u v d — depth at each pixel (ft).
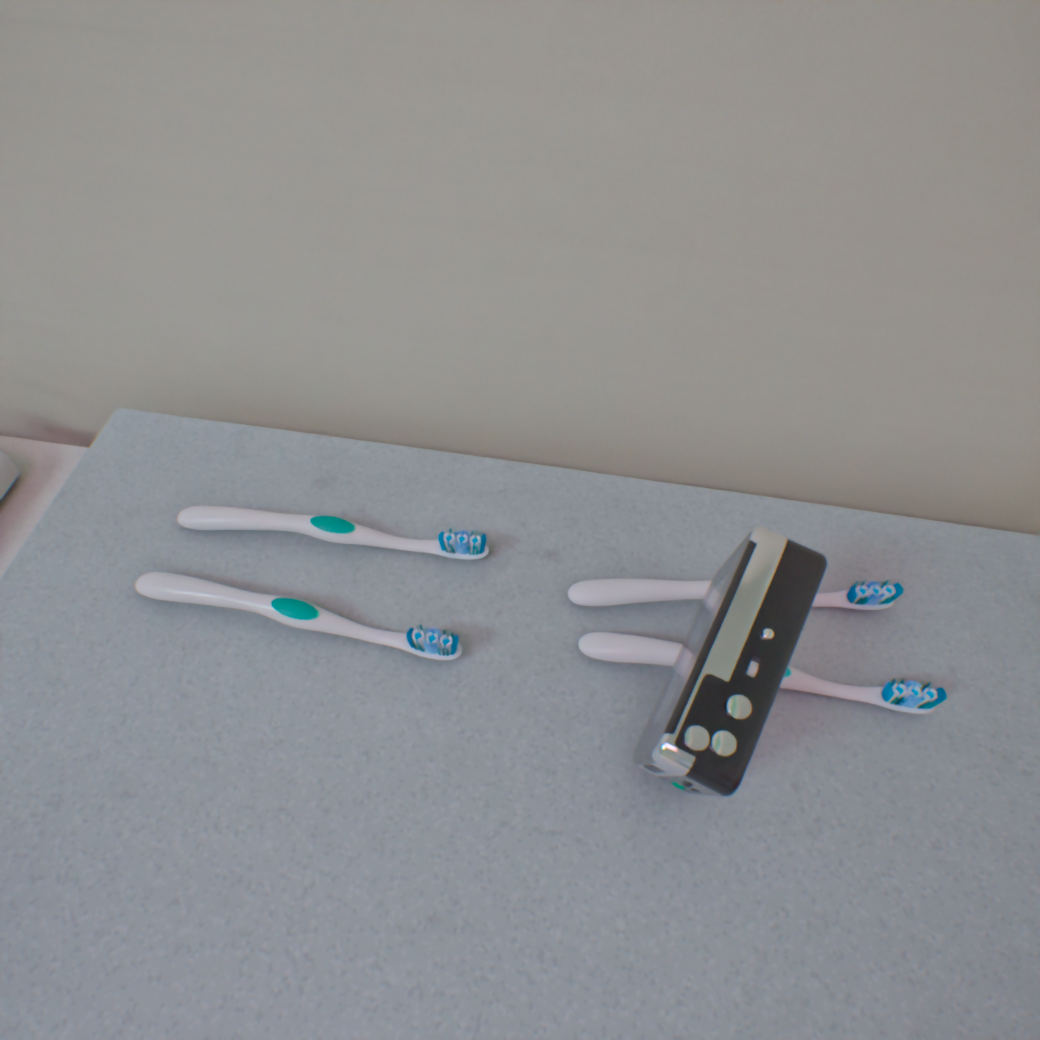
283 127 1.046
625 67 0.909
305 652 1.191
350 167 1.083
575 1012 0.902
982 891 1.003
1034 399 1.243
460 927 0.955
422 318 1.313
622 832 1.036
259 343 1.431
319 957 0.929
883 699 1.155
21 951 0.921
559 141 1.002
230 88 1.010
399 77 0.962
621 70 0.912
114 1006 0.889
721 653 0.889
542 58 0.915
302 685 1.156
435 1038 0.881
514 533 1.353
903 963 0.947
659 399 1.390
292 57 0.961
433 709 1.139
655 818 1.049
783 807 1.064
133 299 1.382
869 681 1.193
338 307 1.321
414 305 1.290
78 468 1.413
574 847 1.021
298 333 1.392
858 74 0.874
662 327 1.244
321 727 1.115
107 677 1.151
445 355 1.381
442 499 1.396
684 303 1.196
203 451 1.451
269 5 0.912
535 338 1.311
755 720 0.856
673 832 1.038
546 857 1.012
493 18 0.886
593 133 0.985
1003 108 0.880
